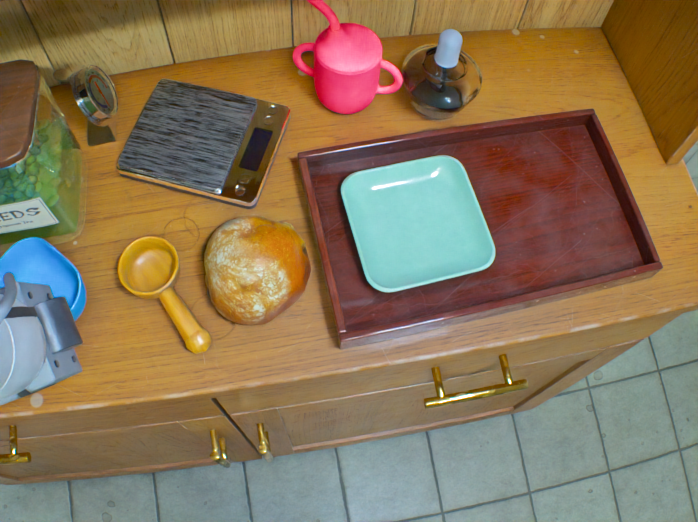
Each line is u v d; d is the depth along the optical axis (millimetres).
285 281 558
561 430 1348
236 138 643
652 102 682
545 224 633
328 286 577
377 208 628
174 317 564
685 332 1448
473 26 735
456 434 1340
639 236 620
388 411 975
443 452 1324
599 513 1275
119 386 560
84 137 664
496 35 742
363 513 1269
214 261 556
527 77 718
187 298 596
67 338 458
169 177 623
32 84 498
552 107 702
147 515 1245
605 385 1391
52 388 555
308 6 664
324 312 596
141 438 864
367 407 906
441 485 1296
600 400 1377
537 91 710
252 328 587
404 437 1335
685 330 1450
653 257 601
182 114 653
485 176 652
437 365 688
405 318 589
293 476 1294
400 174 638
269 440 1001
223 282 549
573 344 733
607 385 1391
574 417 1360
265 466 1300
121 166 628
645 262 617
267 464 1302
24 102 490
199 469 1290
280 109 665
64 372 459
